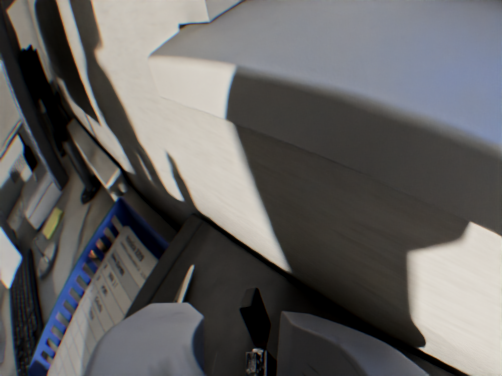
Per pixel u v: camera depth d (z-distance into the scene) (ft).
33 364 0.527
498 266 0.469
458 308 0.593
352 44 0.289
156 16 0.354
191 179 0.774
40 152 0.532
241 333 0.744
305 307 0.813
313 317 0.346
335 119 0.261
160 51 0.302
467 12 0.369
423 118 0.234
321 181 0.503
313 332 0.271
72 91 1.096
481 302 0.549
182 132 0.605
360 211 0.515
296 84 0.251
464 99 0.251
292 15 0.336
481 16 0.366
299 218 0.619
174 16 0.346
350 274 0.686
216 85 0.286
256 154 0.529
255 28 0.316
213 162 0.631
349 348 0.250
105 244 1.057
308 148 0.301
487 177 0.243
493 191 0.250
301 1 0.367
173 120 0.587
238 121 0.317
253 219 0.733
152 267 1.081
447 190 0.269
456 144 0.234
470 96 0.255
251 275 0.833
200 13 0.331
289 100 0.265
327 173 0.483
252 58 0.270
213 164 0.637
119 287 0.987
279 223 0.677
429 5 0.370
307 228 0.632
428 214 0.455
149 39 0.406
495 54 0.306
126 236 1.129
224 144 0.555
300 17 0.331
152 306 0.209
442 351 0.756
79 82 0.848
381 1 0.368
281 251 0.782
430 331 0.708
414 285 0.602
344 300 0.803
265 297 0.808
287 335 0.308
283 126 0.293
